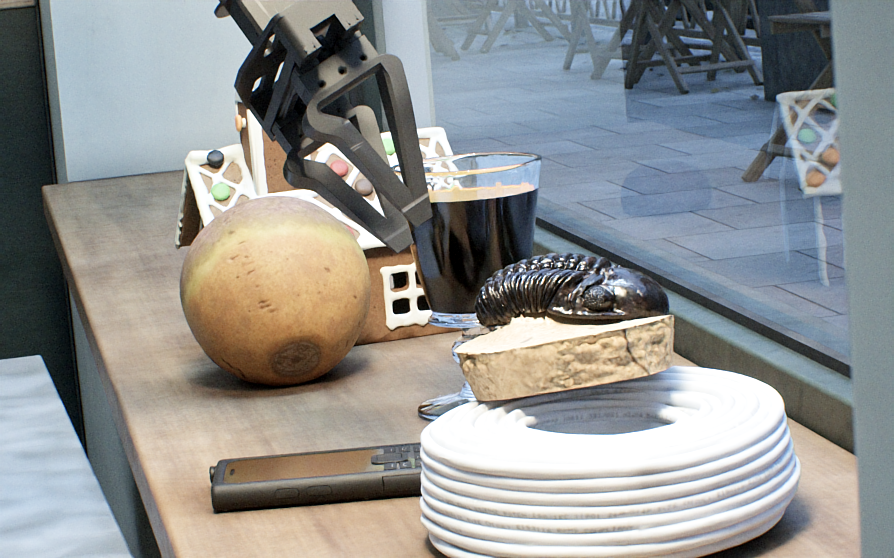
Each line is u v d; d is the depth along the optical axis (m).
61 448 1.639
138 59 2.707
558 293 1.080
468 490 0.998
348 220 1.545
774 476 1.006
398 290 1.557
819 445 1.177
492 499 0.989
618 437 0.991
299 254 1.407
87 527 1.415
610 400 1.086
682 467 0.974
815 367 1.245
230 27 2.723
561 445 0.991
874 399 0.276
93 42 2.693
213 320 1.413
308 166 1.164
